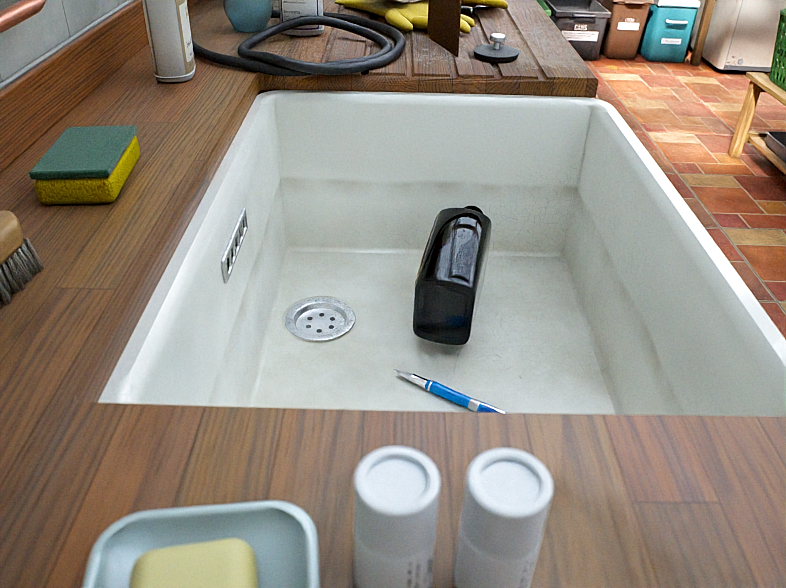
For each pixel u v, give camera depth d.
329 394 0.708
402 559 0.238
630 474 0.319
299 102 0.828
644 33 4.110
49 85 0.654
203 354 0.534
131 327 0.436
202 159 0.605
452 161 0.869
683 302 0.557
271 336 0.785
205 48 0.902
